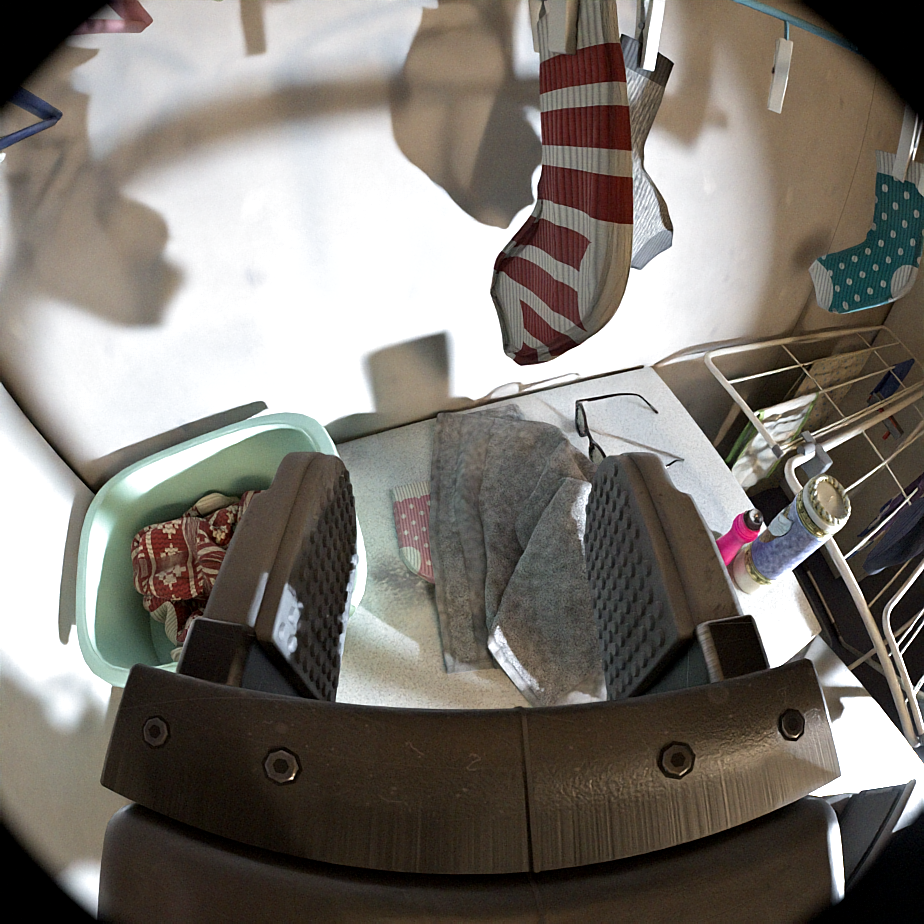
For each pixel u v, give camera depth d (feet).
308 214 1.154
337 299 1.433
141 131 0.719
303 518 0.247
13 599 0.854
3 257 0.721
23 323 0.928
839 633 3.686
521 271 0.633
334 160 1.043
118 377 1.295
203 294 1.220
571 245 0.451
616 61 0.255
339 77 0.835
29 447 1.122
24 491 1.053
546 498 1.617
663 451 1.878
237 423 1.554
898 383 2.472
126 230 0.928
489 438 1.854
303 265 1.287
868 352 2.352
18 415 1.066
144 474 1.463
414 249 1.376
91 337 1.125
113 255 0.964
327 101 0.885
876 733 1.140
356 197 1.163
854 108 0.992
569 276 0.479
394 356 1.716
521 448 1.792
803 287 2.089
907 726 0.868
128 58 0.516
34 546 1.050
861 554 3.704
